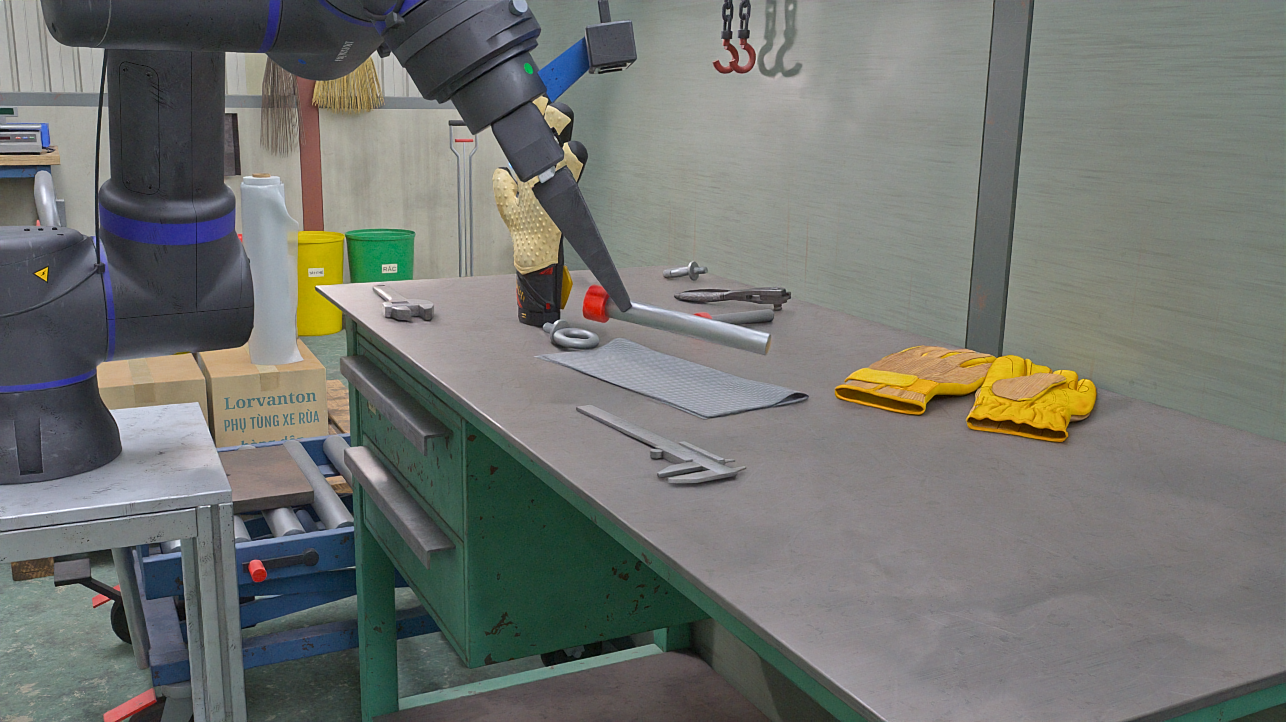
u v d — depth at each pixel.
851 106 1.549
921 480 0.913
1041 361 1.286
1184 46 1.091
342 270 5.455
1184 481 0.922
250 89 5.574
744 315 1.487
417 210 5.960
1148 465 0.961
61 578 2.059
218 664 1.399
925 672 0.611
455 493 1.314
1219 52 1.059
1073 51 1.209
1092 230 1.207
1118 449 1.003
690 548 0.770
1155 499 0.880
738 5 1.776
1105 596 0.708
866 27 1.507
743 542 0.782
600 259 0.809
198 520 1.353
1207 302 1.093
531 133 0.768
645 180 2.105
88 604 2.605
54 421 1.387
